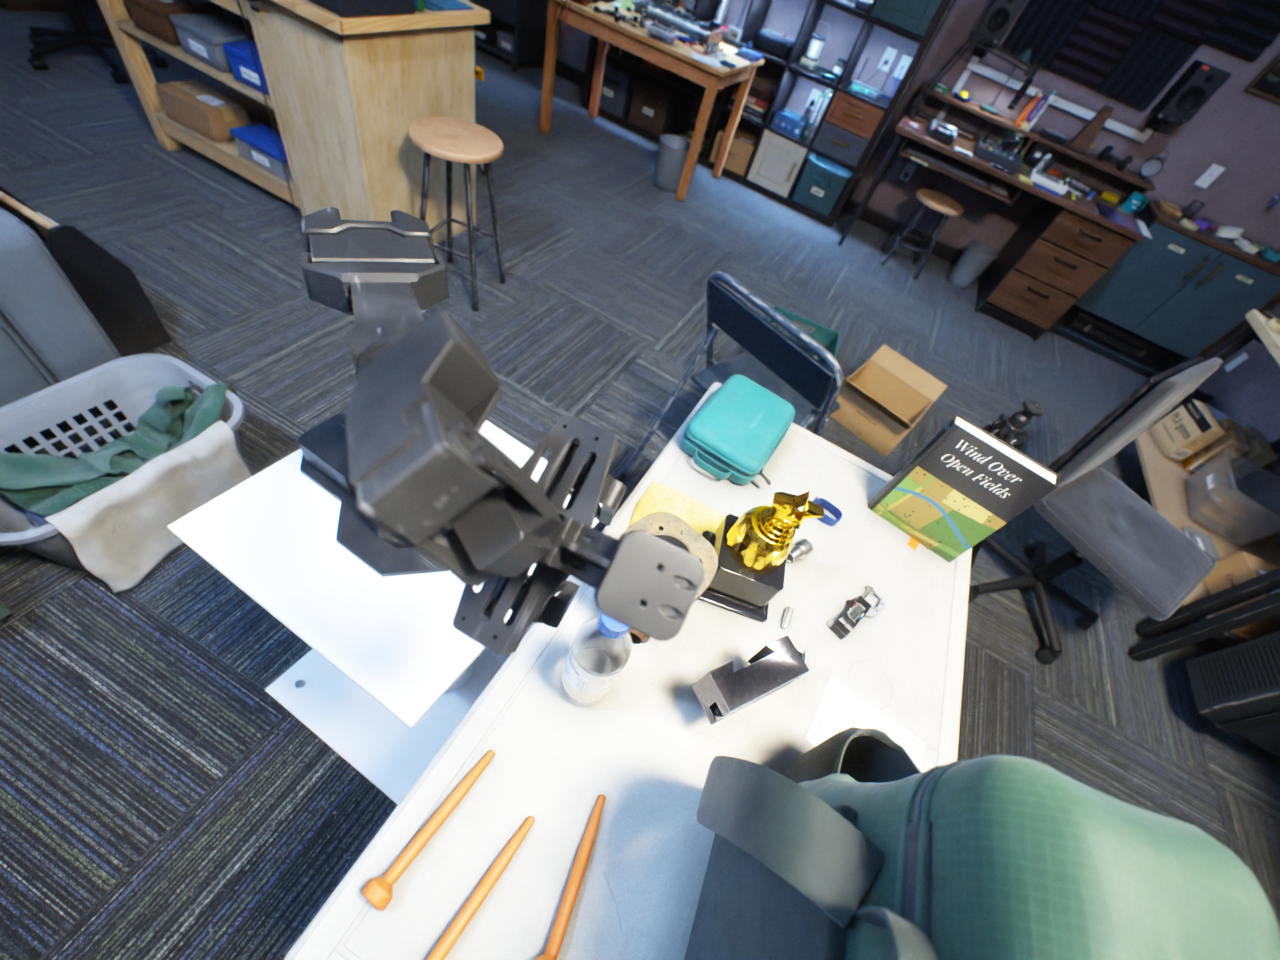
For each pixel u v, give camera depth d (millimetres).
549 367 2099
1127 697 1788
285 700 1174
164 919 936
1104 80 3013
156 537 1247
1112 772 1594
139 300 1583
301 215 2315
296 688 1194
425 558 728
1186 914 215
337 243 414
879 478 1038
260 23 1721
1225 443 2341
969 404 2728
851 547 904
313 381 1763
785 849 314
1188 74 2780
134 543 1209
